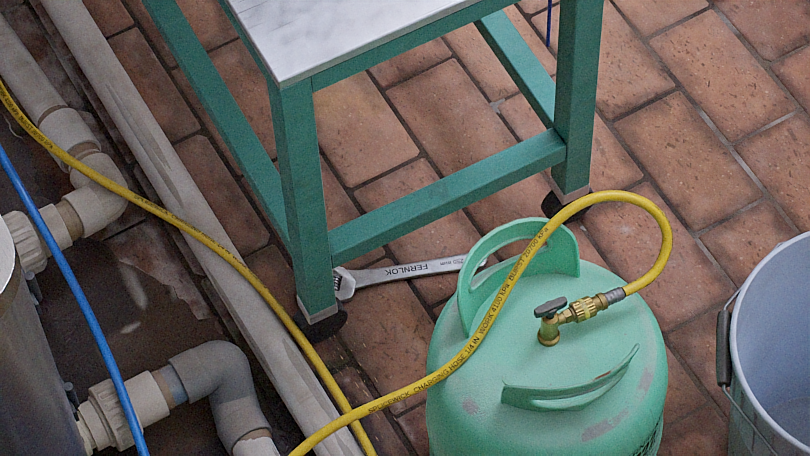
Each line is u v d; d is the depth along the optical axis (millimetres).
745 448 2390
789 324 2514
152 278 2788
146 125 2851
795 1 3018
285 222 2590
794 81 2941
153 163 2819
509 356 2300
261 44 2252
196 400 2603
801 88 2934
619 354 2302
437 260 2783
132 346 2733
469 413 2286
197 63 2727
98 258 2807
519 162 2631
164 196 2800
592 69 2526
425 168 2876
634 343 2314
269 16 2272
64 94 2959
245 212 2843
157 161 2818
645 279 2303
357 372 2708
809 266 2427
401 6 2275
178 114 2934
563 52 2509
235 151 2652
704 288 2761
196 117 2934
